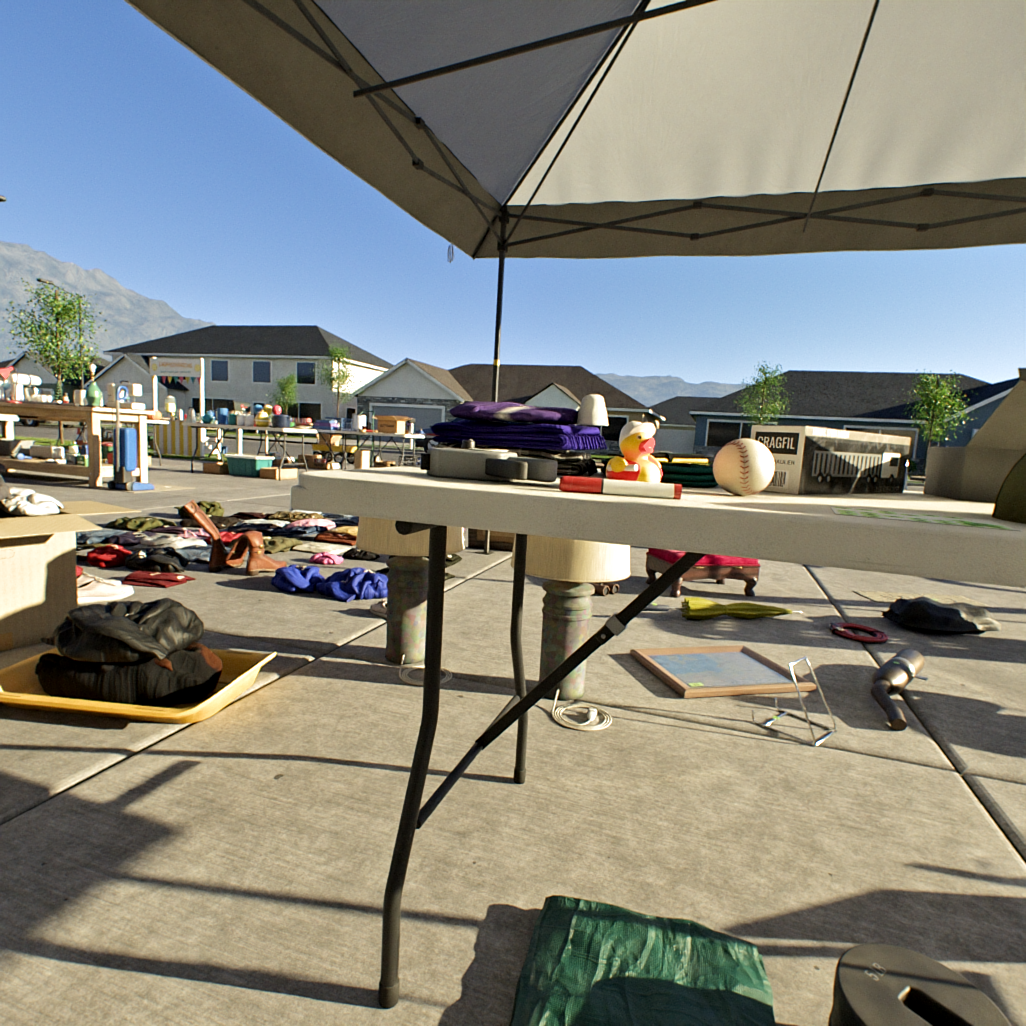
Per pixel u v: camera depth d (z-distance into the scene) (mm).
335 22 2232
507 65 2721
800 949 1004
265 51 2175
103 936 951
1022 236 3376
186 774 1397
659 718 1826
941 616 2853
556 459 1016
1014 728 1901
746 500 732
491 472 782
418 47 2446
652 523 612
